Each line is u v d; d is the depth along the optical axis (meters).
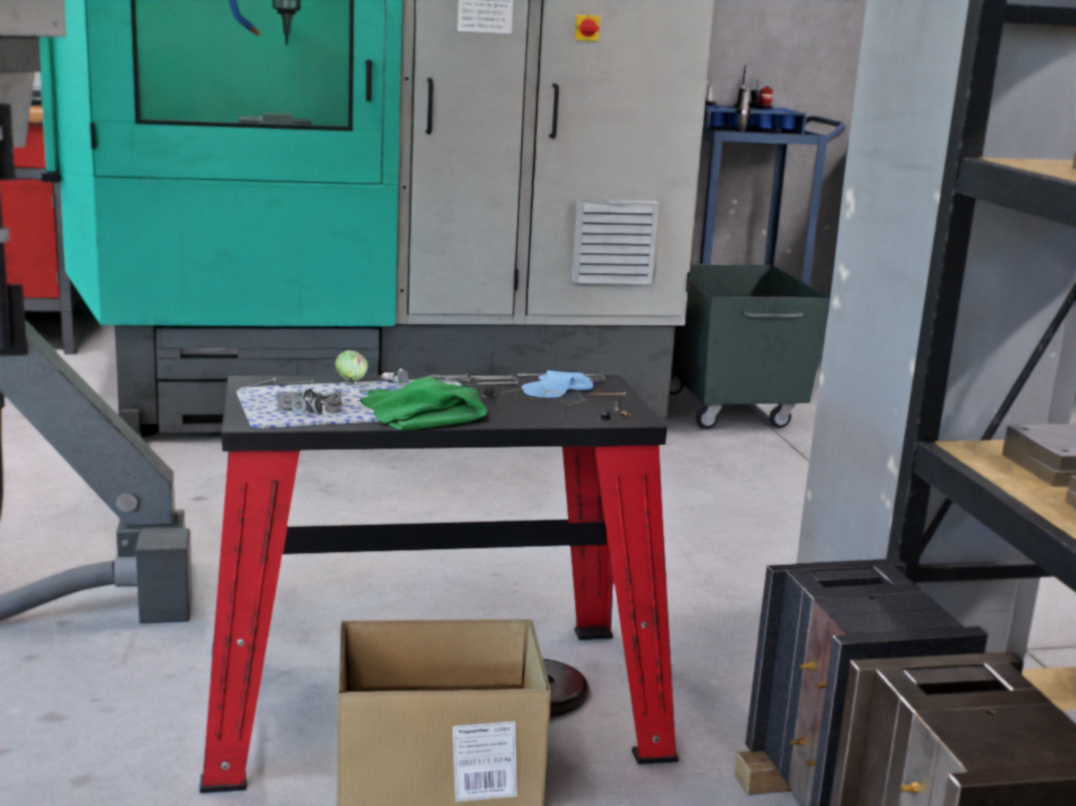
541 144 3.645
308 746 2.258
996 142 2.233
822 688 1.970
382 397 2.200
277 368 3.714
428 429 2.092
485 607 2.814
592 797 2.157
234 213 3.528
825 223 5.586
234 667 2.093
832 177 5.527
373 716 2.020
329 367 3.743
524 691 2.040
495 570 3.000
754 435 4.072
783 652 2.142
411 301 3.711
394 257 3.651
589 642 2.684
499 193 3.664
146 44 4.494
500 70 3.560
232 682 2.096
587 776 2.215
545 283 3.772
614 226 3.729
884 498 2.490
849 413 2.639
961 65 2.105
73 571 2.639
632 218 3.730
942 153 2.264
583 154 3.677
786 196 5.513
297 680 2.473
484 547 2.571
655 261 3.817
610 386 2.385
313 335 3.705
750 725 2.223
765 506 3.485
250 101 4.619
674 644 2.695
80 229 3.508
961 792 1.458
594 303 3.820
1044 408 2.418
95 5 3.300
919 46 2.342
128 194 3.459
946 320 2.205
